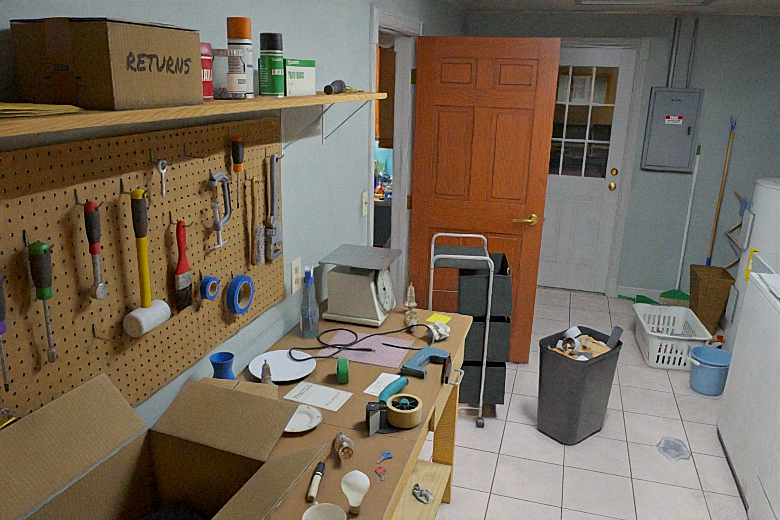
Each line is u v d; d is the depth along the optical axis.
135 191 1.230
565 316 4.656
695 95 4.409
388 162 5.353
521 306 3.741
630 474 2.788
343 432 1.573
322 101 1.644
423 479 2.418
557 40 3.254
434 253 3.160
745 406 2.662
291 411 1.179
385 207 5.482
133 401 1.358
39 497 0.959
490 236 3.671
